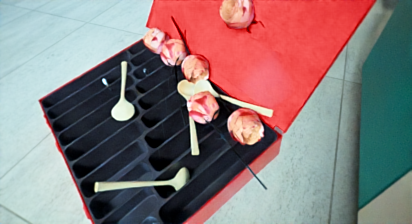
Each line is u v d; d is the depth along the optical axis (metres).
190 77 0.463
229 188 0.364
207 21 0.474
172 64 0.488
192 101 0.402
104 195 0.391
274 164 0.479
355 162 0.476
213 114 0.397
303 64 0.350
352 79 0.642
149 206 0.387
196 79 0.451
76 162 0.425
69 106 0.541
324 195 0.433
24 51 0.791
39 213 0.429
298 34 0.353
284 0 0.366
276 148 0.402
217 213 0.418
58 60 0.749
